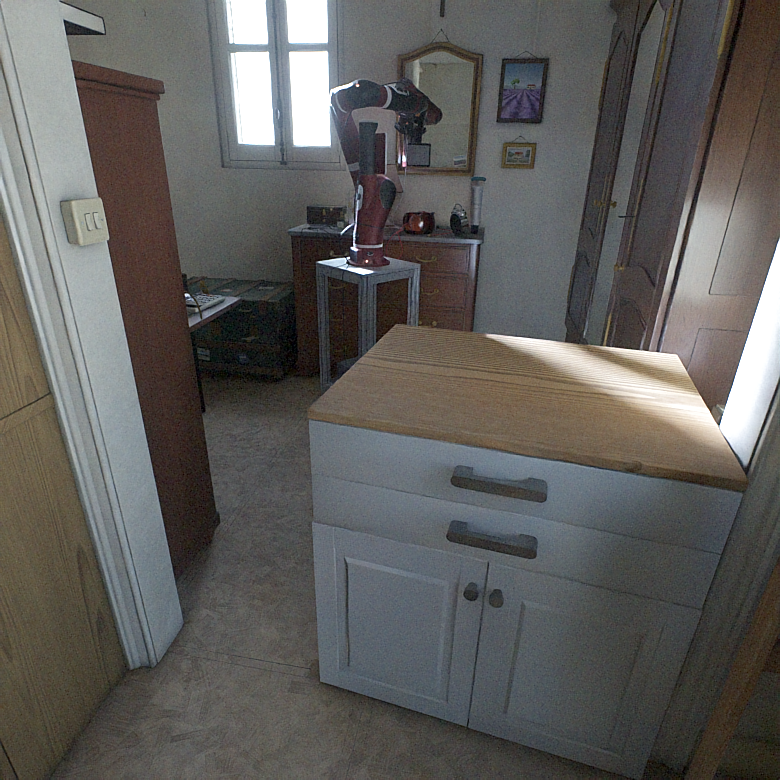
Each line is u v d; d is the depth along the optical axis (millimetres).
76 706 1180
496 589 1041
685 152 1444
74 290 974
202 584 1630
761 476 858
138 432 1203
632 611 969
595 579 968
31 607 1028
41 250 922
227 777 1127
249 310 2882
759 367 859
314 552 1158
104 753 1167
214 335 3016
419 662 1195
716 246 1423
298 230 2813
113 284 1082
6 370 925
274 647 1428
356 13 2773
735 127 1307
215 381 3071
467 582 1061
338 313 2960
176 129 3181
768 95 1266
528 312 3258
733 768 1141
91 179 990
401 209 3140
